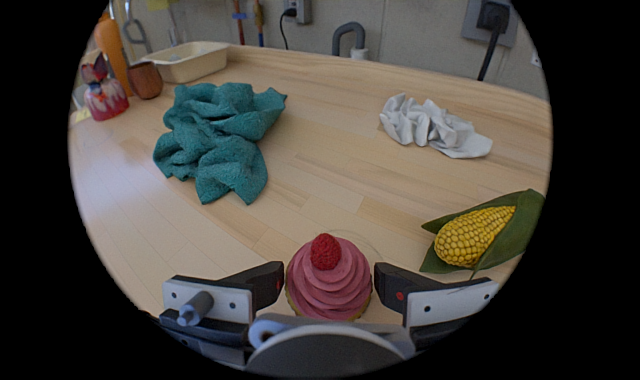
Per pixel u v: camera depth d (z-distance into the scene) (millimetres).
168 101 476
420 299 75
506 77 448
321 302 121
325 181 265
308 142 332
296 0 582
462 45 469
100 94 386
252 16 665
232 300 81
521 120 373
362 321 145
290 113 409
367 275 137
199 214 228
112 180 269
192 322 68
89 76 362
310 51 697
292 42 714
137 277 166
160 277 170
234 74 608
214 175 227
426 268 170
